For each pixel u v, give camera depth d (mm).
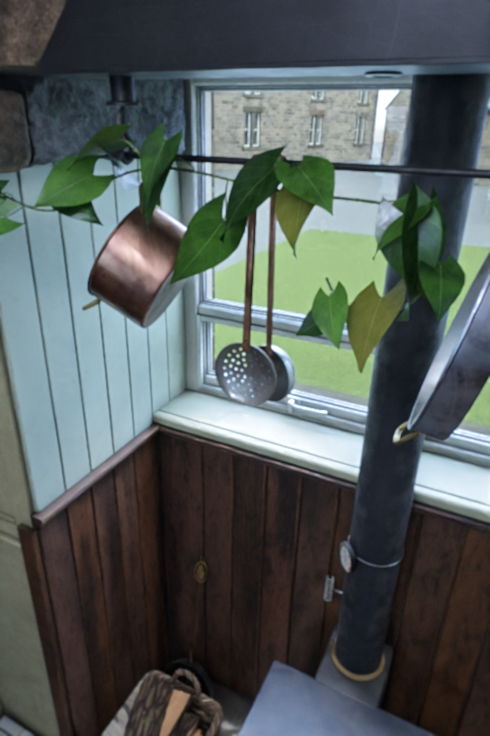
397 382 934
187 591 1685
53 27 667
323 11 522
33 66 711
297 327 1343
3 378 974
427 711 1402
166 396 1485
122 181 719
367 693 1228
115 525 1381
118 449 1328
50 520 1129
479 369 556
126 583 1492
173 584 1705
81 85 949
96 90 987
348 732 1150
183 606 1725
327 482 1259
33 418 1044
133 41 624
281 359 738
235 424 1398
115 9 620
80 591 1301
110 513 1349
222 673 1763
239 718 1695
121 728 1448
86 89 965
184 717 1494
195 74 654
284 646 1569
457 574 1204
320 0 520
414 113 784
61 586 1229
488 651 1242
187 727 1460
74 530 1230
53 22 665
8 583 1289
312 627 1484
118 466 1338
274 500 1373
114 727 1444
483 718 1323
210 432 1369
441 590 1239
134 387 1335
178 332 1473
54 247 1003
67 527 1204
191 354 1526
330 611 1429
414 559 1243
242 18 559
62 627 1265
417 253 544
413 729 1158
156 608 1693
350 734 1146
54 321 1042
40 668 1384
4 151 818
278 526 1401
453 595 1229
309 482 1299
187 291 1451
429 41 491
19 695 1514
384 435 986
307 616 1477
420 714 1422
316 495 1304
